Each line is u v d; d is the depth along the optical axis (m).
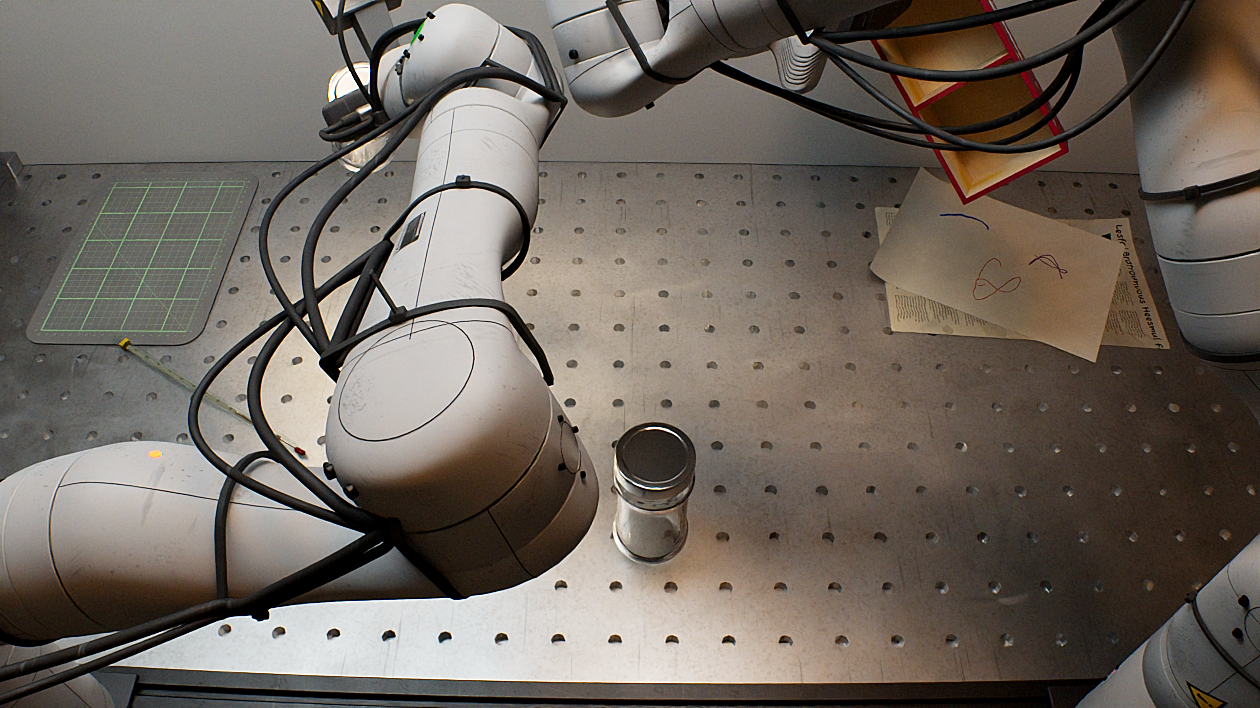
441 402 0.354
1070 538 0.920
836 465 0.974
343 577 0.421
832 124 1.222
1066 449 0.987
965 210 1.219
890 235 1.173
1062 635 0.859
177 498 0.429
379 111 0.732
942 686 0.787
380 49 0.691
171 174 1.257
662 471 0.802
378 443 0.353
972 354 1.069
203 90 1.186
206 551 0.422
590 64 0.593
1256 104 0.452
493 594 0.883
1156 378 1.048
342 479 0.362
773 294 1.125
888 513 0.939
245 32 1.122
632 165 1.272
